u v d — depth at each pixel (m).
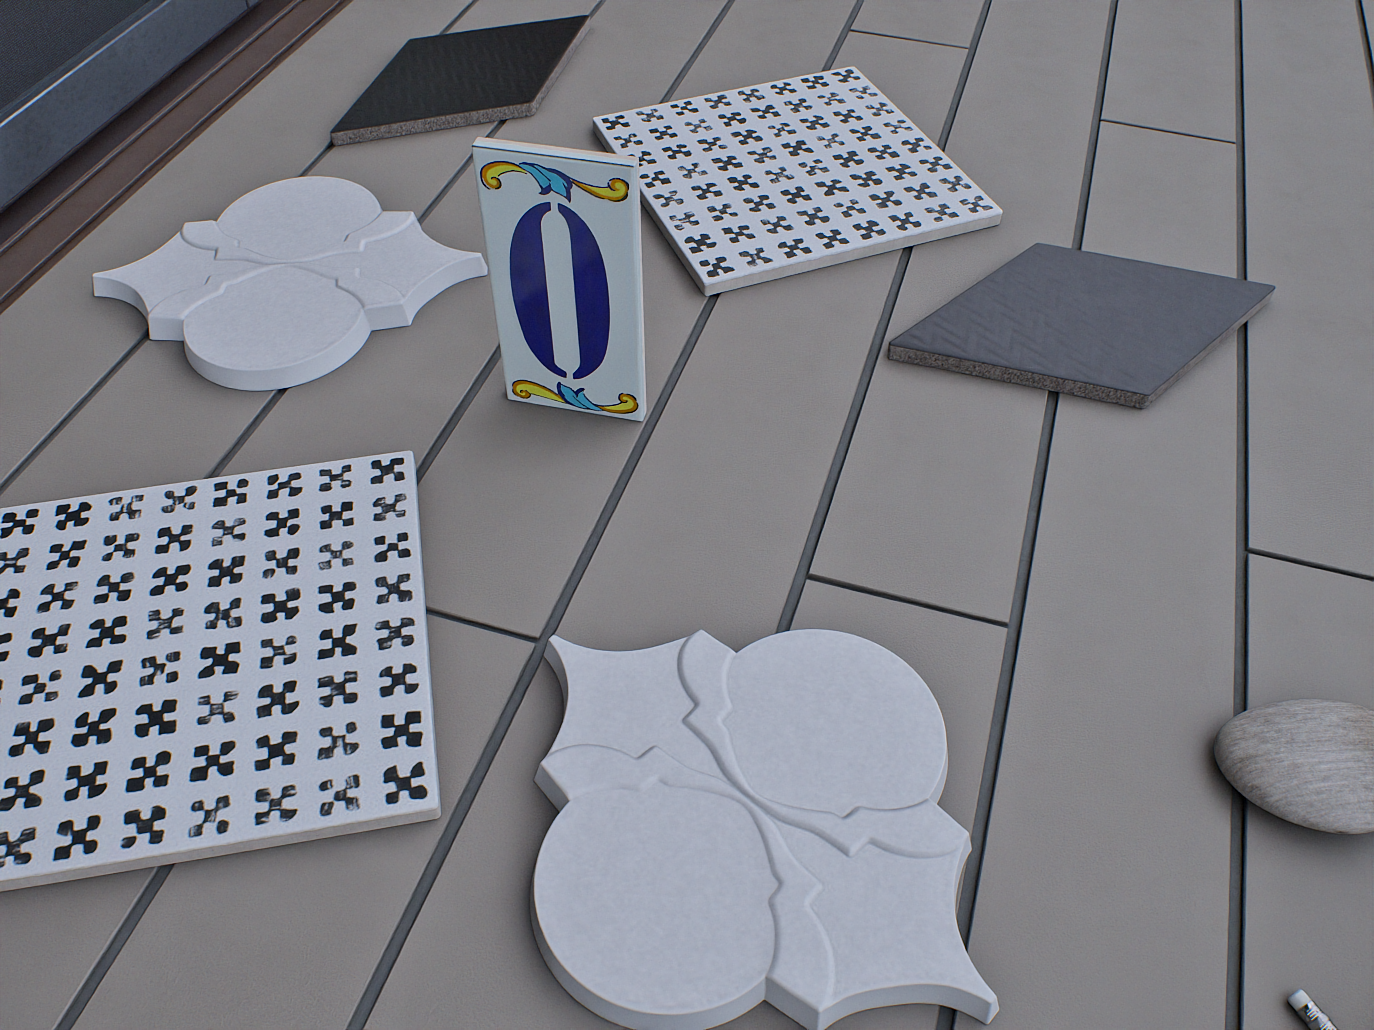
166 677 0.499
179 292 0.669
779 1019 0.415
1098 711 0.500
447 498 0.582
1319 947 0.431
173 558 0.543
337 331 0.648
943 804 0.471
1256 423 0.619
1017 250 0.721
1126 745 0.489
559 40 0.880
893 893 0.433
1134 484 0.589
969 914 0.444
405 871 0.452
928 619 0.533
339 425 0.617
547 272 0.560
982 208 0.733
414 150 0.797
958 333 0.651
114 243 0.726
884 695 0.491
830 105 0.817
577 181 0.519
